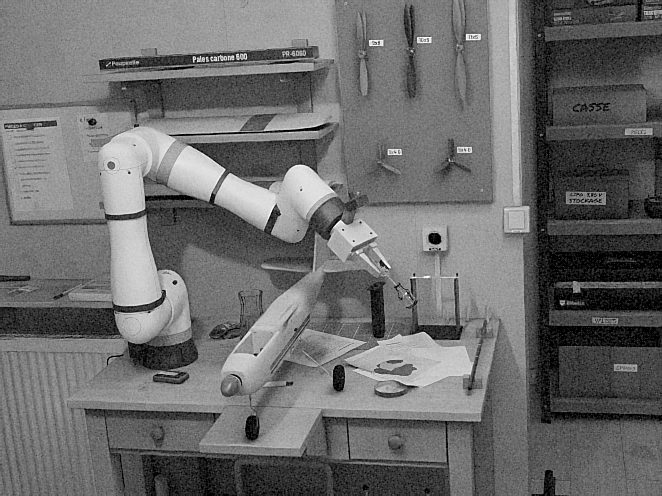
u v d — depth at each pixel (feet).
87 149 10.070
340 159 9.522
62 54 9.896
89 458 10.678
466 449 7.691
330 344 9.125
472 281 9.540
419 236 9.543
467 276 9.538
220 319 10.099
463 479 7.764
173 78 9.694
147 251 8.124
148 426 8.303
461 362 8.483
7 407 10.769
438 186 9.264
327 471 10.078
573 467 11.967
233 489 10.780
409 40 8.834
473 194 9.207
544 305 12.774
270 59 8.804
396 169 9.177
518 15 8.877
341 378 8.047
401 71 9.060
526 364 9.803
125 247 8.020
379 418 7.686
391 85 9.115
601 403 12.948
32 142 10.193
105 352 10.278
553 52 13.222
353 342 9.133
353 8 9.010
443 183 9.245
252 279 10.068
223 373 6.940
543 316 12.815
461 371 8.288
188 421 8.201
